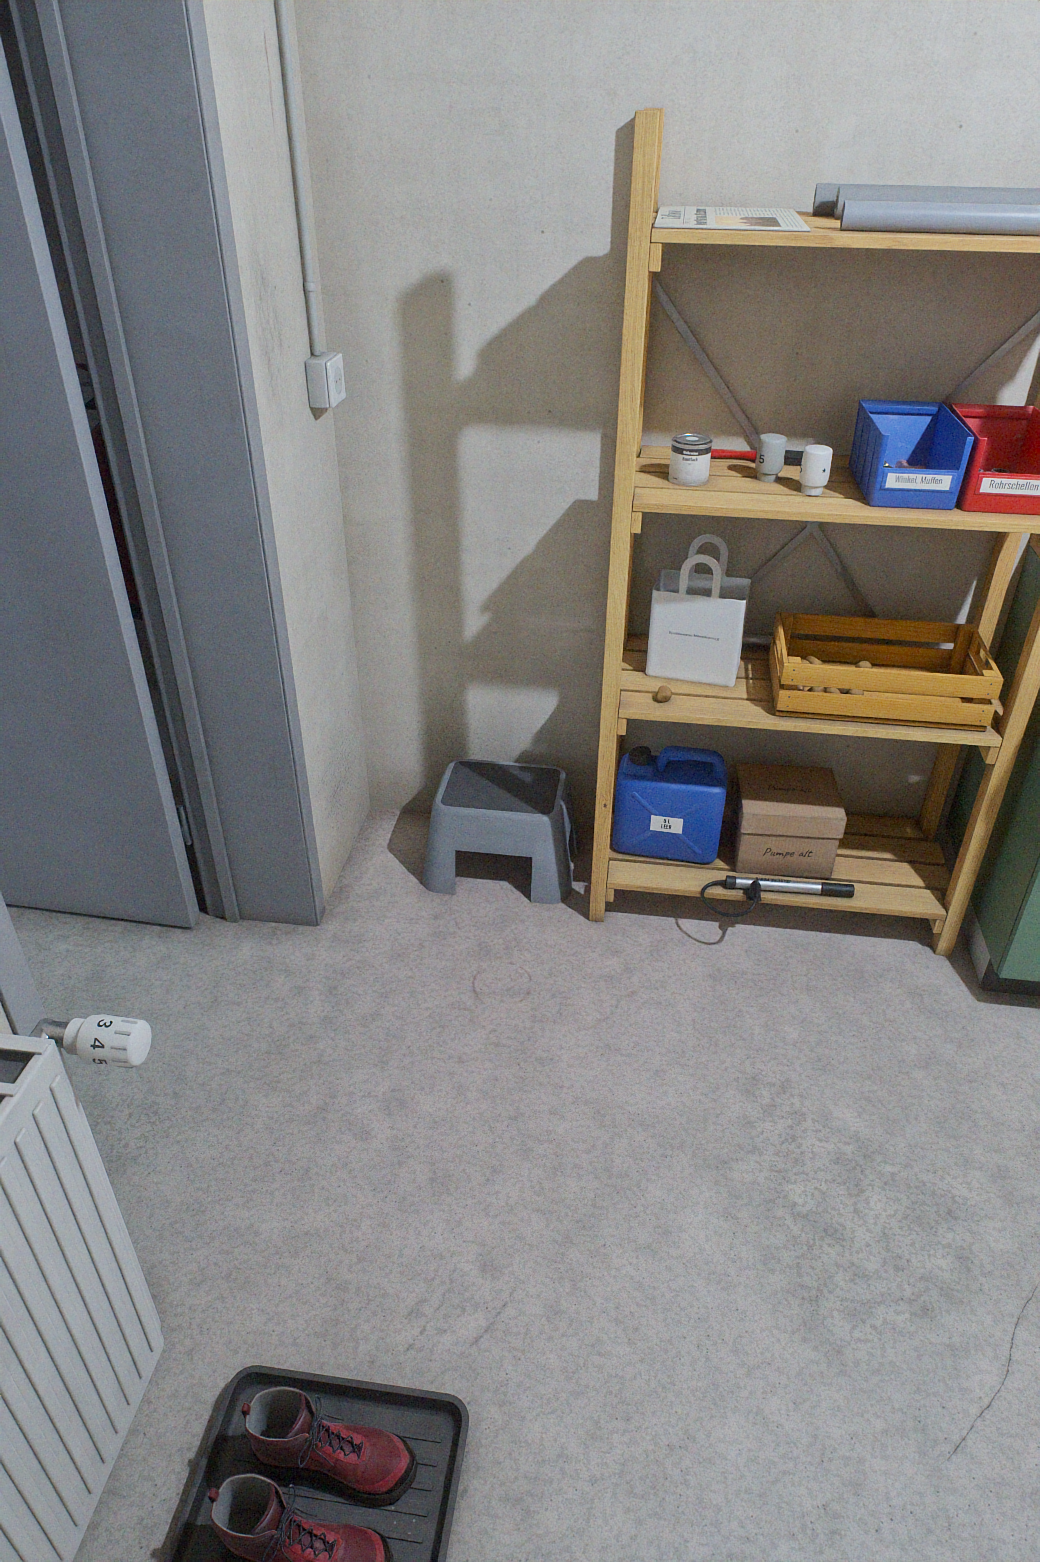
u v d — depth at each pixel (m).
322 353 1.983
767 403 1.998
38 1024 1.094
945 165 1.746
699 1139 1.847
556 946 2.260
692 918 2.341
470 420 2.094
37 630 1.903
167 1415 1.454
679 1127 1.868
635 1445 1.428
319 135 1.847
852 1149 1.833
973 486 1.724
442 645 2.393
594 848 2.212
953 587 2.152
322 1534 1.279
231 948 2.244
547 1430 1.443
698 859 2.299
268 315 1.747
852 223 1.533
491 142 1.817
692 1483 1.390
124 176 1.499
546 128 1.794
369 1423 1.445
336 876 2.433
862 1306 1.595
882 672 1.909
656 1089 1.939
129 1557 1.314
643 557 2.207
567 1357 1.527
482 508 2.195
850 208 1.524
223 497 1.758
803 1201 1.746
